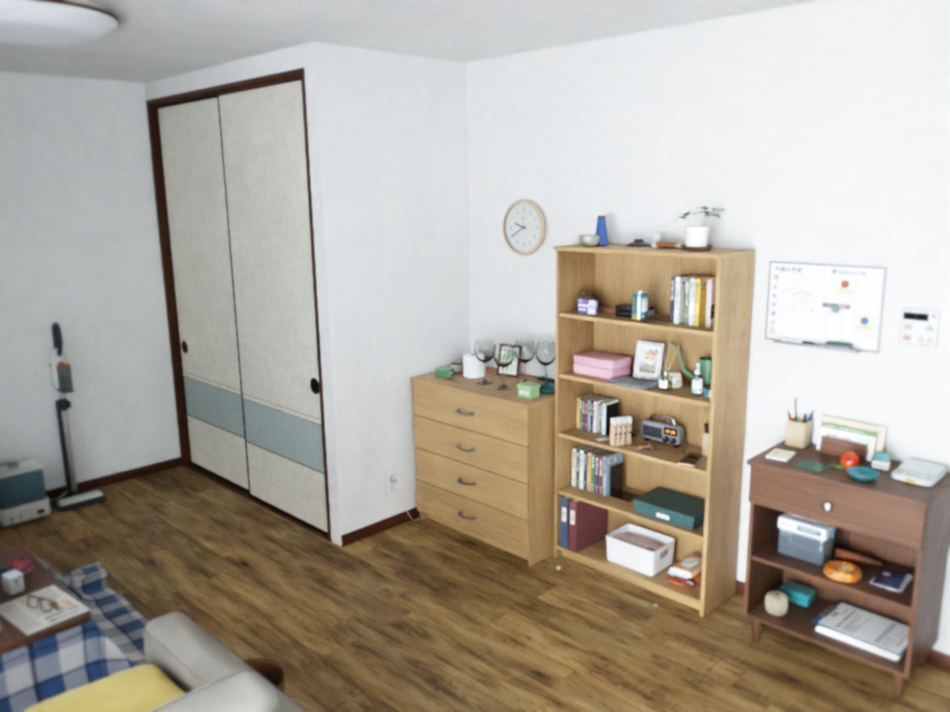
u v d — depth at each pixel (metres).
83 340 4.674
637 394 3.668
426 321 4.190
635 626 3.227
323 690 2.843
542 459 3.703
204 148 4.429
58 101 4.404
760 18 3.016
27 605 2.689
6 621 2.601
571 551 3.754
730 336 3.115
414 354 4.162
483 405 3.776
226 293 4.517
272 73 3.753
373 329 3.946
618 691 2.813
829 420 3.045
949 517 2.782
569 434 3.677
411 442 4.234
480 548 3.948
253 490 4.613
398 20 3.088
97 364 4.750
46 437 4.603
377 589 3.557
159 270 4.937
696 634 3.163
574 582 3.594
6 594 2.777
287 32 3.288
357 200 3.770
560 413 3.693
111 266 4.729
